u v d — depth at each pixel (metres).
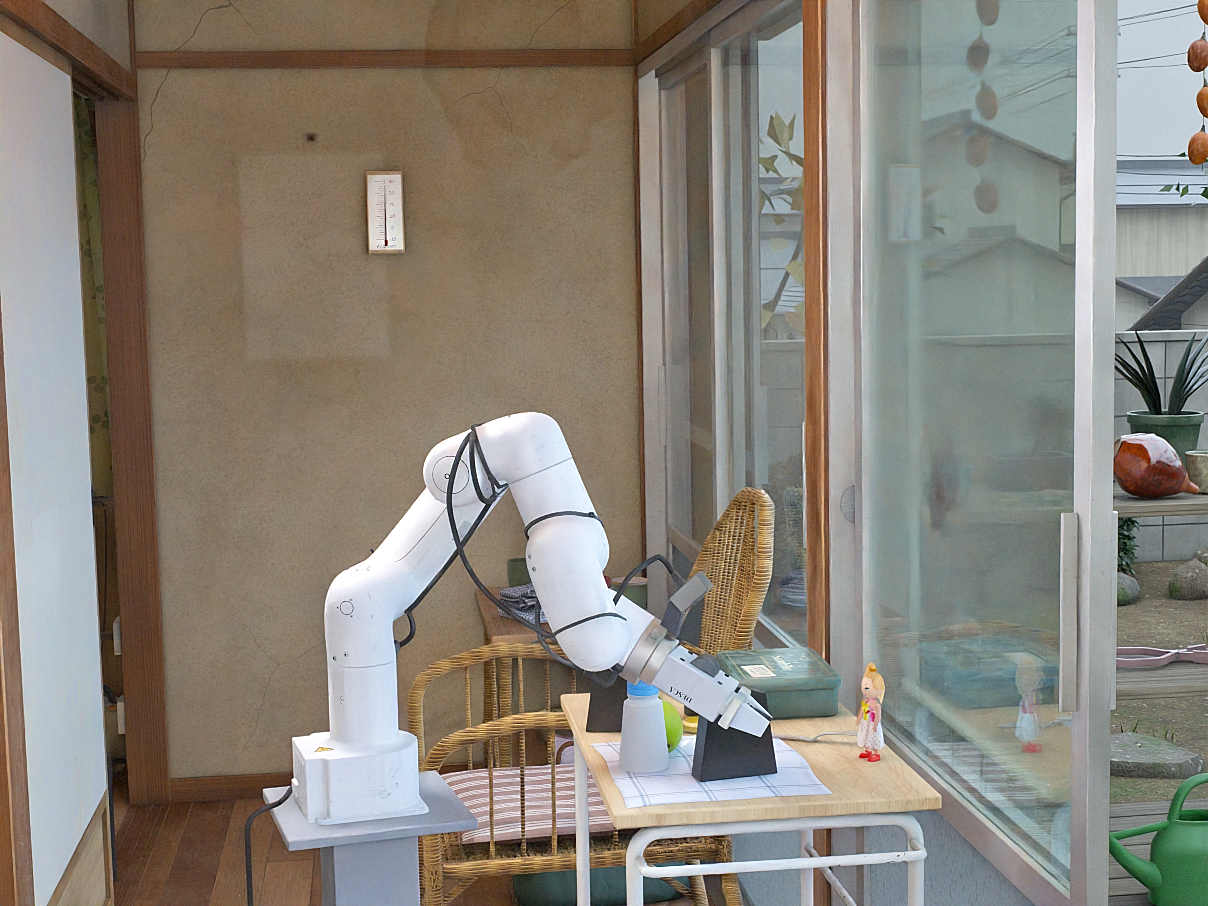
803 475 2.838
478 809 3.037
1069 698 1.788
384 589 2.091
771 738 2.151
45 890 2.921
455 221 4.439
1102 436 1.735
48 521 3.059
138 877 3.938
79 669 3.322
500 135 4.431
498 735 2.834
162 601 4.445
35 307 3.008
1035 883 1.924
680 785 2.121
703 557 3.340
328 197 4.394
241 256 4.382
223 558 4.453
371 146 4.394
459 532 2.174
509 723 2.832
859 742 2.217
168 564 4.437
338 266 4.414
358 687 2.078
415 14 4.374
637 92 4.451
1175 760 5.770
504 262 4.465
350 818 2.062
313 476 4.460
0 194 2.751
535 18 4.412
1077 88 1.736
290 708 4.514
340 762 2.055
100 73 3.718
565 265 4.486
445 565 2.129
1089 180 1.715
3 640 2.577
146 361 4.367
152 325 4.372
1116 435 9.689
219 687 4.485
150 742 4.465
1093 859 1.780
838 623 2.712
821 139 2.643
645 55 4.252
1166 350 9.675
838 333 2.665
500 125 4.429
